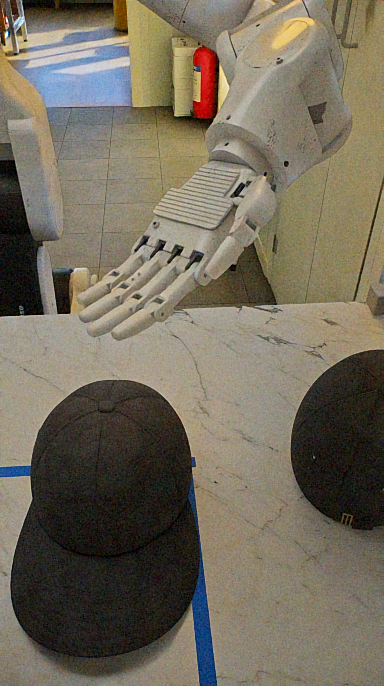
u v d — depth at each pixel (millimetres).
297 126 424
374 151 1139
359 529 563
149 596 485
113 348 781
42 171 917
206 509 582
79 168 3122
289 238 1872
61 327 817
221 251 350
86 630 461
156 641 481
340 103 449
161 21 3636
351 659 471
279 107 409
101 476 476
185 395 710
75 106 3958
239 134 417
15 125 865
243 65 429
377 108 1115
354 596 512
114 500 475
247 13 760
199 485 605
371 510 536
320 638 484
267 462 629
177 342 792
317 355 772
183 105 3679
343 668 465
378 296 821
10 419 677
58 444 498
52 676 459
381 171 1110
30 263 1022
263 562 537
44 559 505
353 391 554
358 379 561
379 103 1104
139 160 3215
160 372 743
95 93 4214
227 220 401
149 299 398
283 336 803
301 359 765
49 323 824
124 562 494
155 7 749
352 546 551
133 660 469
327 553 545
